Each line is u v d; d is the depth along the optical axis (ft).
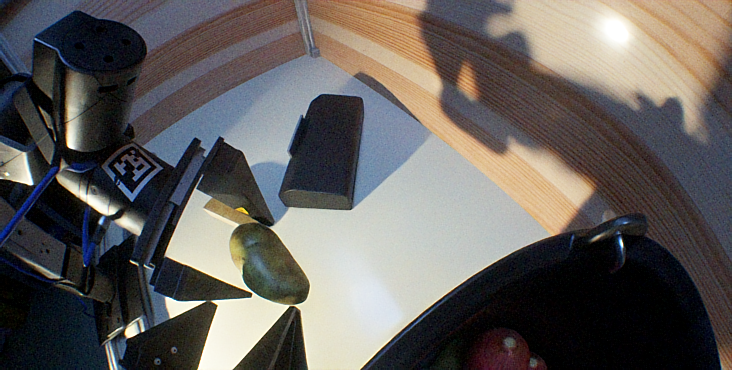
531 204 1.219
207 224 1.341
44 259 0.420
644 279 0.290
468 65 1.094
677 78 0.303
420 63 1.367
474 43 0.984
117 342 0.816
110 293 0.869
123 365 0.279
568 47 0.633
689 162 0.357
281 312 1.051
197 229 1.323
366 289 1.107
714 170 0.254
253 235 0.713
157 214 0.393
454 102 1.331
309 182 1.238
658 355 0.230
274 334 0.441
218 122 1.916
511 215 1.273
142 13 1.132
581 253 0.313
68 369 1.630
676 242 0.466
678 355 0.168
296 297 0.669
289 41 2.275
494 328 0.657
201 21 1.564
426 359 0.884
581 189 0.886
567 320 0.521
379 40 1.539
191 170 0.476
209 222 1.349
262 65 2.278
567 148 0.866
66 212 3.206
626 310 0.351
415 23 1.195
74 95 0.180
